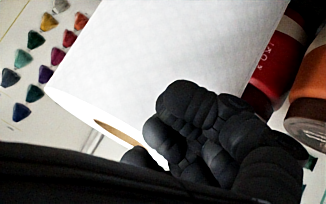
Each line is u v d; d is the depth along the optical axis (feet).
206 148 0.355
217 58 0.749
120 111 0.681
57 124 1.966
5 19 1.787
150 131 0.401
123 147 1.982
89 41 0.765
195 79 0.726
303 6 1.344
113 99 0.687
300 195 0.228
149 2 0.746
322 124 1.104
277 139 0.274
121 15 0.755
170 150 0.400
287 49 1.325
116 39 0.731
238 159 0.291
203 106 0.310
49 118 1.941
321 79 1.138
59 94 0.782
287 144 0.272
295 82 1.246
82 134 2.046
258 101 1.308
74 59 0.762
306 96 1.176
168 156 0.404
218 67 0.752
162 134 0.398
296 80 1.246
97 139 2.052
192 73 0.723
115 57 0.715
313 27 1.422
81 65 0.737
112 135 0.978
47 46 1.905
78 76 0.726
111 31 0.745
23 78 1.854
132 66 0.704
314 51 1.222
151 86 0.697
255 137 0.282
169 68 0.709
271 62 1.307
